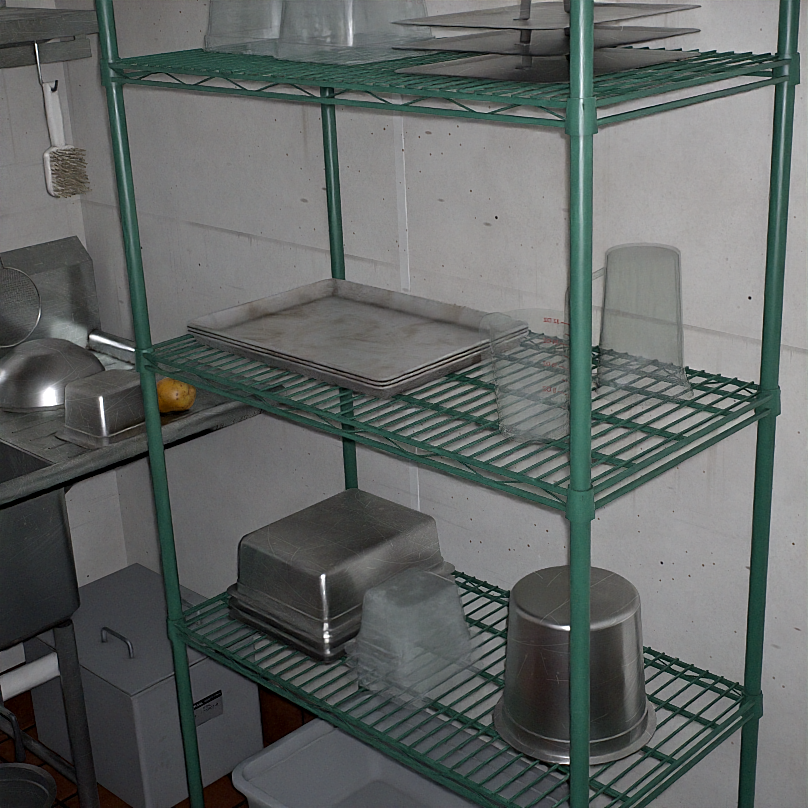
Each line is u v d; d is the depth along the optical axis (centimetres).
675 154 189.7
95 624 295.6
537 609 187.3
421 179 225.8
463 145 217.1
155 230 284.7
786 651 200.5
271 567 221.9
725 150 183.9
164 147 274.1
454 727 250.9
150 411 216.9
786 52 168.6
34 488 227.2
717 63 164.3
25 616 240.0
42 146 292.3
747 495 197.5
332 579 214.9
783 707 203.8
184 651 233.0
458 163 219.0
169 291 287.5
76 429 252.3
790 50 168.5
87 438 250.4
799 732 203.0
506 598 240.3
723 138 183.6
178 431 247.2
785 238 177.3
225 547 300.4
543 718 188.5
